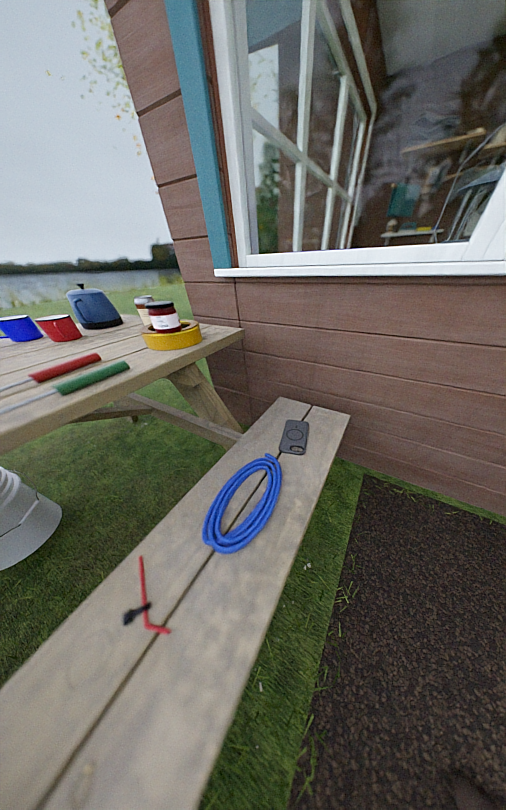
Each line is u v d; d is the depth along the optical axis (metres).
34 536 0.735
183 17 0.401
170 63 0.459
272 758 0.423
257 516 0.451
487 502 0.791
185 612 0.330
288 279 0.627
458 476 0.780
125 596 0.349
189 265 0.763
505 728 0.441
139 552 0.402
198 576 0.369
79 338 0.683
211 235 0.640
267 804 0.387
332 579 0.656
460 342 0.527
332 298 0.602
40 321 0.602
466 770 0.407
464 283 0.456
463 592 0.620
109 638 0.310
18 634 0.580
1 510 0.633
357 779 0.403
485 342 0.501
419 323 0.540
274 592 0.346
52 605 0.627
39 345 0.634
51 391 0.362
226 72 0.451
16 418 0.323
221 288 0.759
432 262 0.484
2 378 0.446
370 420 0.812
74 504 0.894
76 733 0.247
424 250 0.476
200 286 0.798
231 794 0.395
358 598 0.617
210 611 0.330
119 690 0.278
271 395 1.001
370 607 0.601
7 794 0.220
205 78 0.444
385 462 0.917
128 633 0.313
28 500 0.727
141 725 0.250
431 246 0.467
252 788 0.400
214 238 0.641
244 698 0.482
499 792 0.389
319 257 0.582
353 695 0.481
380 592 0.627
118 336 0.687
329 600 0.616
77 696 0.269
